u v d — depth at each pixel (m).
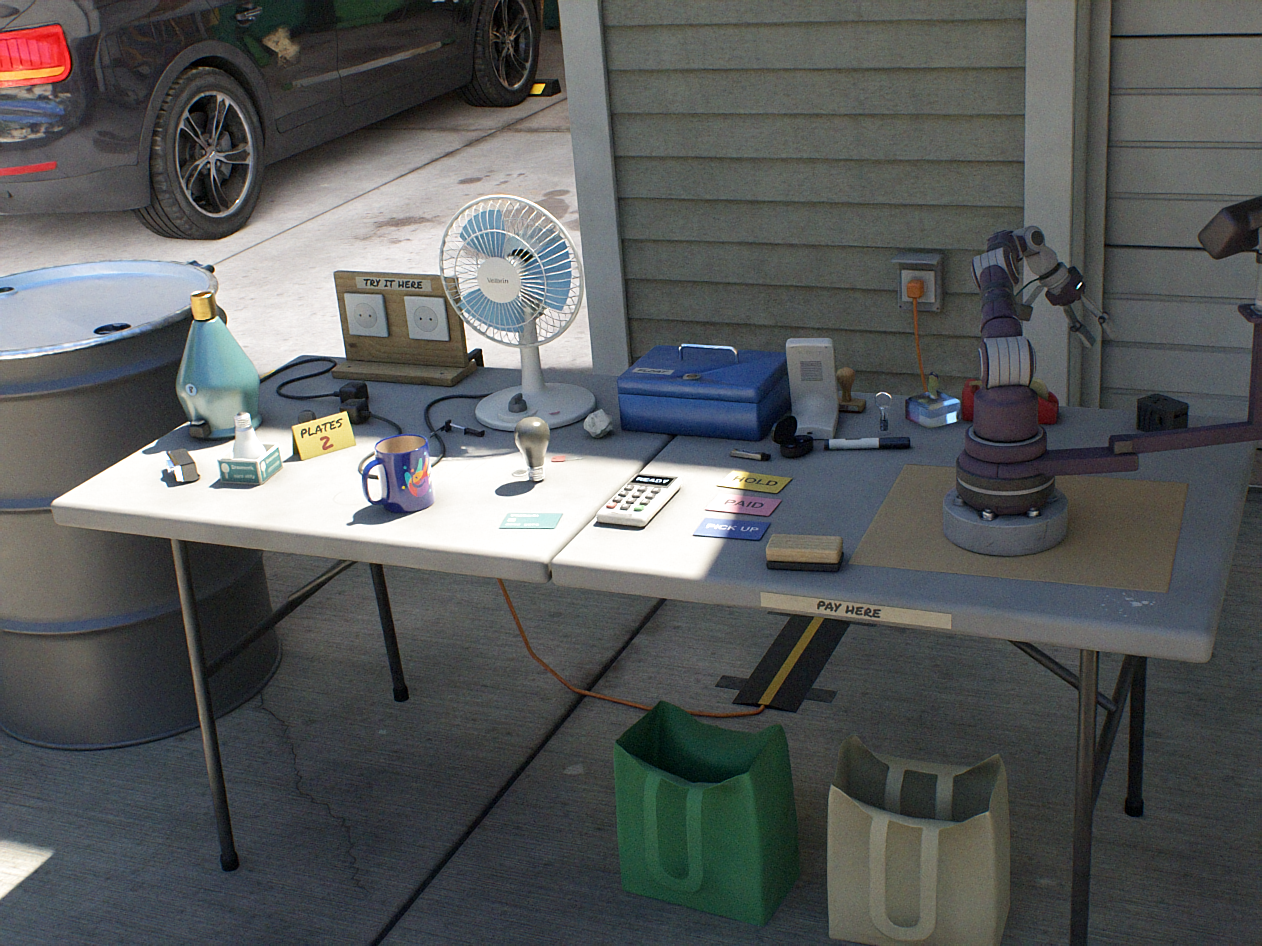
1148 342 4.403
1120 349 4.438
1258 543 3.925
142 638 3.401
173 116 6.974
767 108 4.309
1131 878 2.827
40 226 7.844
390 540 2.532
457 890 2.938
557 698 3.516
